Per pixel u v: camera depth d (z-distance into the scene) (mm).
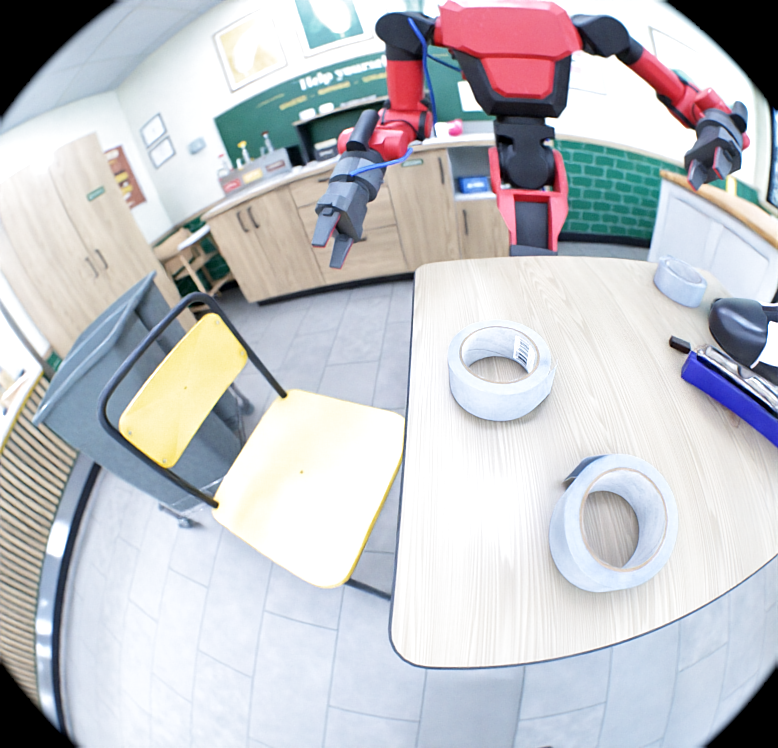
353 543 522
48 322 857
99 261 1068
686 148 898
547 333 355
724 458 176
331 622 763
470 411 303
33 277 620
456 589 200
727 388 196
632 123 999
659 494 159
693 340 283
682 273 348
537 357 276
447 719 479
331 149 1506
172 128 1299
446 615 188
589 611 155
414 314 435
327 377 1496
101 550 1019
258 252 1750
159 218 1888
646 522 172
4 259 446
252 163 1438
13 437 702
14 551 475
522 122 400
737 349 149
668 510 148
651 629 119
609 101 942
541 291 414
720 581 106
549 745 310
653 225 1580
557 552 184
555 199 475
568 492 191
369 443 655
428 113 496
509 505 236
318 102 1330
